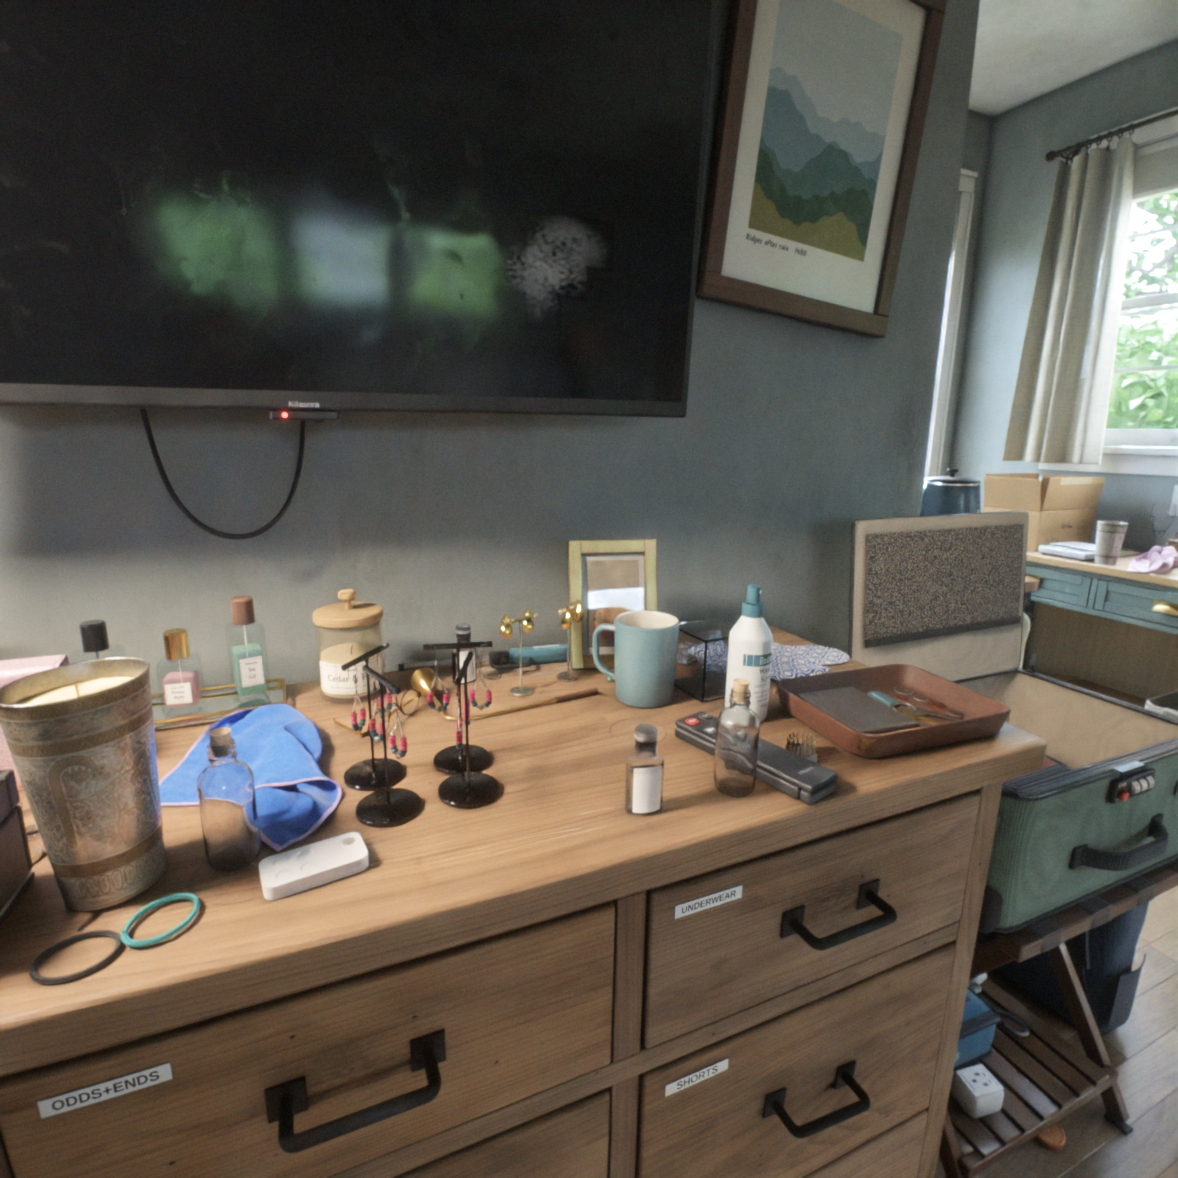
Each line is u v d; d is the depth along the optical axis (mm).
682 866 536
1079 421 2786
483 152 677
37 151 543
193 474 789
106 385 604
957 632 1205
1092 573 2413
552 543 995
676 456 1049
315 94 608
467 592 957
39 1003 373
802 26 954
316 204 631
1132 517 2700
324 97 611
